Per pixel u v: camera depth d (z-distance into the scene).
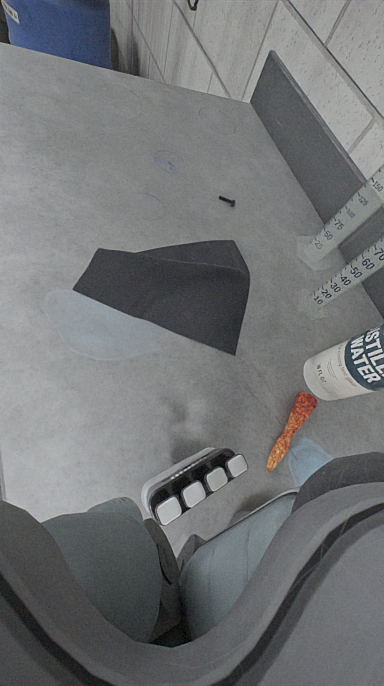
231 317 0.333
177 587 0.056
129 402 0.253
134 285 0.300
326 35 0.473
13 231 0.285
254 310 0.354
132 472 0.230
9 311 0.251
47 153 0.346
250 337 0.334
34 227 0.296
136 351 0.276
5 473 0.202
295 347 0.352
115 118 0.422
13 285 0.262
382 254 0.282
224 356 0.309
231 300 0.345
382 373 0.243
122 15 1.297
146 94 0.480
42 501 0.203
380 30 0.403
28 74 0.395
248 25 0.623
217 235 0.391
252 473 0.264
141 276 0.303
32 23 0.784
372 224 0.423
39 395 0.230
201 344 0.306
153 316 0.295
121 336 0.277
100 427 0.236
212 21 0.731
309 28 0.498
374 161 0.446
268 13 0.569
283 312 0.371
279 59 0.523
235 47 0.674
